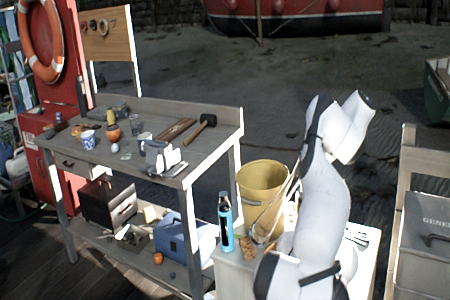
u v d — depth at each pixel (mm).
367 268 1442
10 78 3186
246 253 1572
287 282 679
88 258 2614
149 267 2051
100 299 2244
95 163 1899
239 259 1598
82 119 2464
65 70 2715
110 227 2334
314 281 665
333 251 664
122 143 1994
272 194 1571
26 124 2801
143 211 2486
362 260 1486
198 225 2075
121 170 1779
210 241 2044
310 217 686
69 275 2466
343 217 702
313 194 728
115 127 1983
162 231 2062
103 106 2643
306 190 767
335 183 739
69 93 2778
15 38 3130
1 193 3423
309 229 670
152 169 1546
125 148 1927
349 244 959
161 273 1998
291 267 696
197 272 1774
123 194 2384
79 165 2076
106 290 2311
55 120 2569
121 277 2408
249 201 1580
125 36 2264
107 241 2280
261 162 1800
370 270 1429
